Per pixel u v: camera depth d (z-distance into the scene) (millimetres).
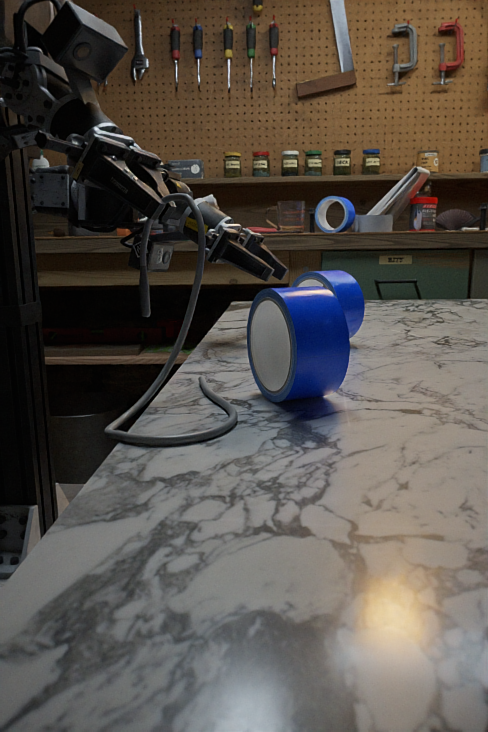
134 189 543
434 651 194
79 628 208
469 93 1983
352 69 1972
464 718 166
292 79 2000
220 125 2041
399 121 2012
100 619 213
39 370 756
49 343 1832
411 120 2009
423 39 1956
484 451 376
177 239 823
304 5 1955
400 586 230
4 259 697
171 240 825
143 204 547
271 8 1957
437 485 325
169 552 258
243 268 753
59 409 2046
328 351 463
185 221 798
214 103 2027
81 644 200
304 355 455
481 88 1979
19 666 190
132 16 1982
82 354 1711
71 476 1846
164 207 555
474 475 338
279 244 1533
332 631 204
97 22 563
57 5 568
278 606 219
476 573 239
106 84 2004
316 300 473
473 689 177
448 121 2004
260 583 234
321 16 1956
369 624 208
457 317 1029
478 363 644
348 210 1545
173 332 2027
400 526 279
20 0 636
